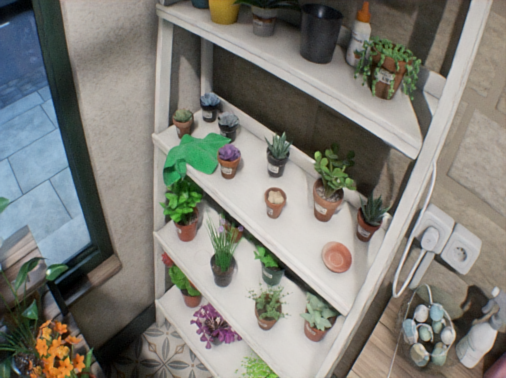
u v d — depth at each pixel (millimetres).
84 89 863
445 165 721
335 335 1058
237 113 1138
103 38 841
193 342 1385
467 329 821
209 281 1169
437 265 830
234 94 1171
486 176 648
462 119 651
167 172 1024
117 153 1052
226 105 1163
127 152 1084
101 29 824
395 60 542
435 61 648
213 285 1159
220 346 1383
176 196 1125
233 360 1346
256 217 879
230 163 916
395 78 573
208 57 1117
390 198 873
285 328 1069
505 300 618
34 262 647
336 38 658
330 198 860
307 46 670
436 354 691
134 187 1176
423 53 661
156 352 1537
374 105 588
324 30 634
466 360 727
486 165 641
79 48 798
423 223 775
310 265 789
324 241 840
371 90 621
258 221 870
